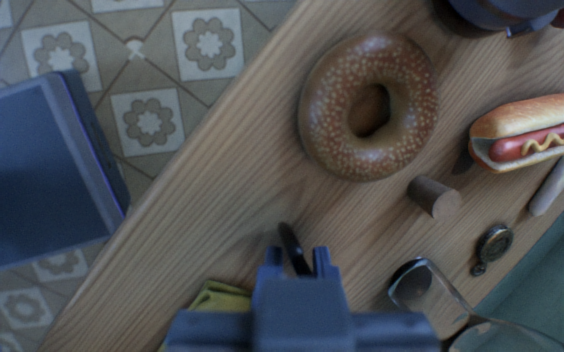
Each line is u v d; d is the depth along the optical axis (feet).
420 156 0.850
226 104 0.667
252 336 0.402
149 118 3.085
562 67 0.868
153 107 3.055
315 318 0.336
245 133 0.701
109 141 3.066
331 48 0.622
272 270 0.615
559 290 1.130
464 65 0.776
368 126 0.773
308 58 0.673
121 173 3.219
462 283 1.132
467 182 0.935
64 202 2.378
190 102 3.127
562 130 0.766
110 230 2.570
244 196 0.761
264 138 0.717
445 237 1.003
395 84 0.651
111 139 3.064
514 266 1.206
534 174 1.011
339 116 0.625
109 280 0.756
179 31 2.852
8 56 2.525
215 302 0.798
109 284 0.760
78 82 2.581
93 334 0.807
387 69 0.612
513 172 0.976
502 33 0.768
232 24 2.947
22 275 3.344
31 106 2.057
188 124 3.206
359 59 0.590
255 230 0.807
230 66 3.092
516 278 1.236
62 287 3.535
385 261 0.972
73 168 2.301
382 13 0.673
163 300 0.819
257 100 0.680
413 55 0.607
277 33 0.643
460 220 0.992
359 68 0.594
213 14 2.870
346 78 0.596
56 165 2.257
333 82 0.597
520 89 0.854
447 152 0.869
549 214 1.129
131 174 3.251
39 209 2.343
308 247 0.872
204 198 0.737
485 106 0.843
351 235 0.895
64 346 0.799
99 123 2.863
